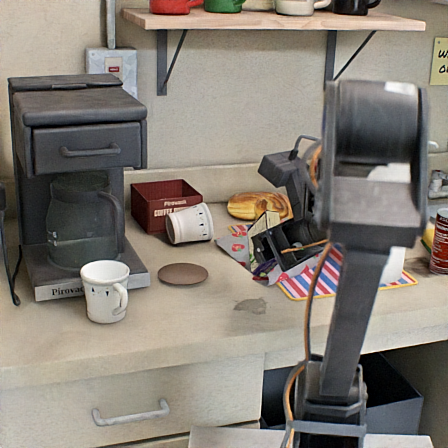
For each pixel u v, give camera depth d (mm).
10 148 1512
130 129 1133
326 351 744
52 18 1443
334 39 1652
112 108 1116
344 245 570
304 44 1640
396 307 1225
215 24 1301
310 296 717
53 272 1213
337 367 736
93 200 1192
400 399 1560
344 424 810
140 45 1522
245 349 1132
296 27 1353
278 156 1093
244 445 994
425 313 1228
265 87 1649
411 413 1480
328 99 562
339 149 571
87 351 1060
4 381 1017
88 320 1148
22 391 1056
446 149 1881
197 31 1550
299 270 1317
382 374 1630
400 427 1485
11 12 1413
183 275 1285
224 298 1238
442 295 1274
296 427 804
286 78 1657
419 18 1710
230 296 1245
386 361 1608
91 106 1118
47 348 1063
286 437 799
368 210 541
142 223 1521
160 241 1466
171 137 1620
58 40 1463
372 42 1693
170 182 1610
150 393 1130
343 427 807
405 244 551
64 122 1094
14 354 1043
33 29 1439
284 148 1722
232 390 1180
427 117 553
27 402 1065
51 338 1090
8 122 1491
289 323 1162
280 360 1213
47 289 1181
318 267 663
